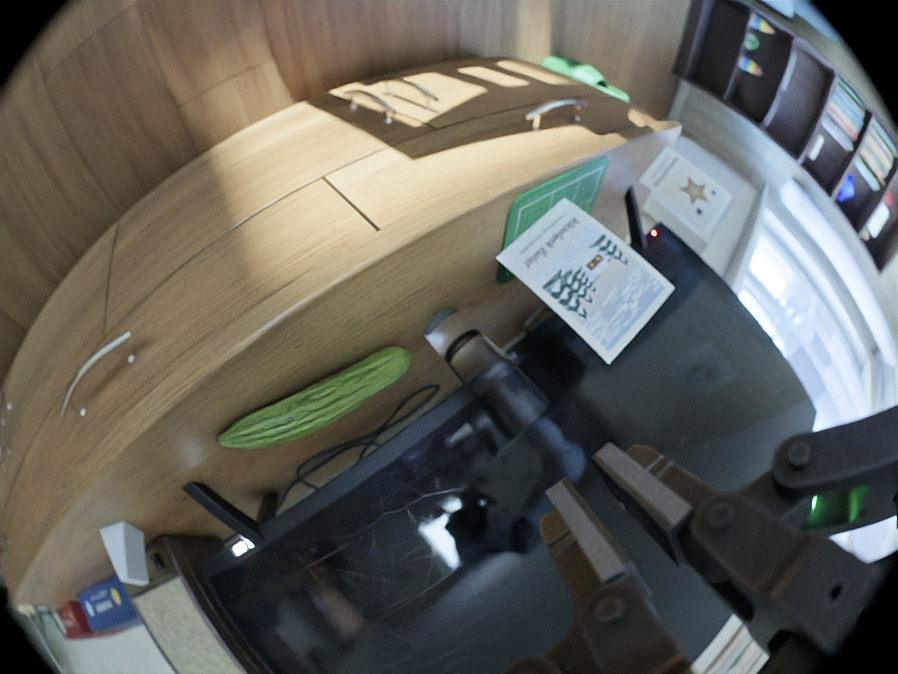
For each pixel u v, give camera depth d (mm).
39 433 149
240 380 197
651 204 840
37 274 234
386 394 395
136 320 211
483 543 284
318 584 262
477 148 294
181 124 329
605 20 588
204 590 247
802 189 837
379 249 207
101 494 141
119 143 258
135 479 169
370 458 329
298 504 304
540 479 312
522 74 447
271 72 369
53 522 96
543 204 285
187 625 194
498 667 212
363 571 271
